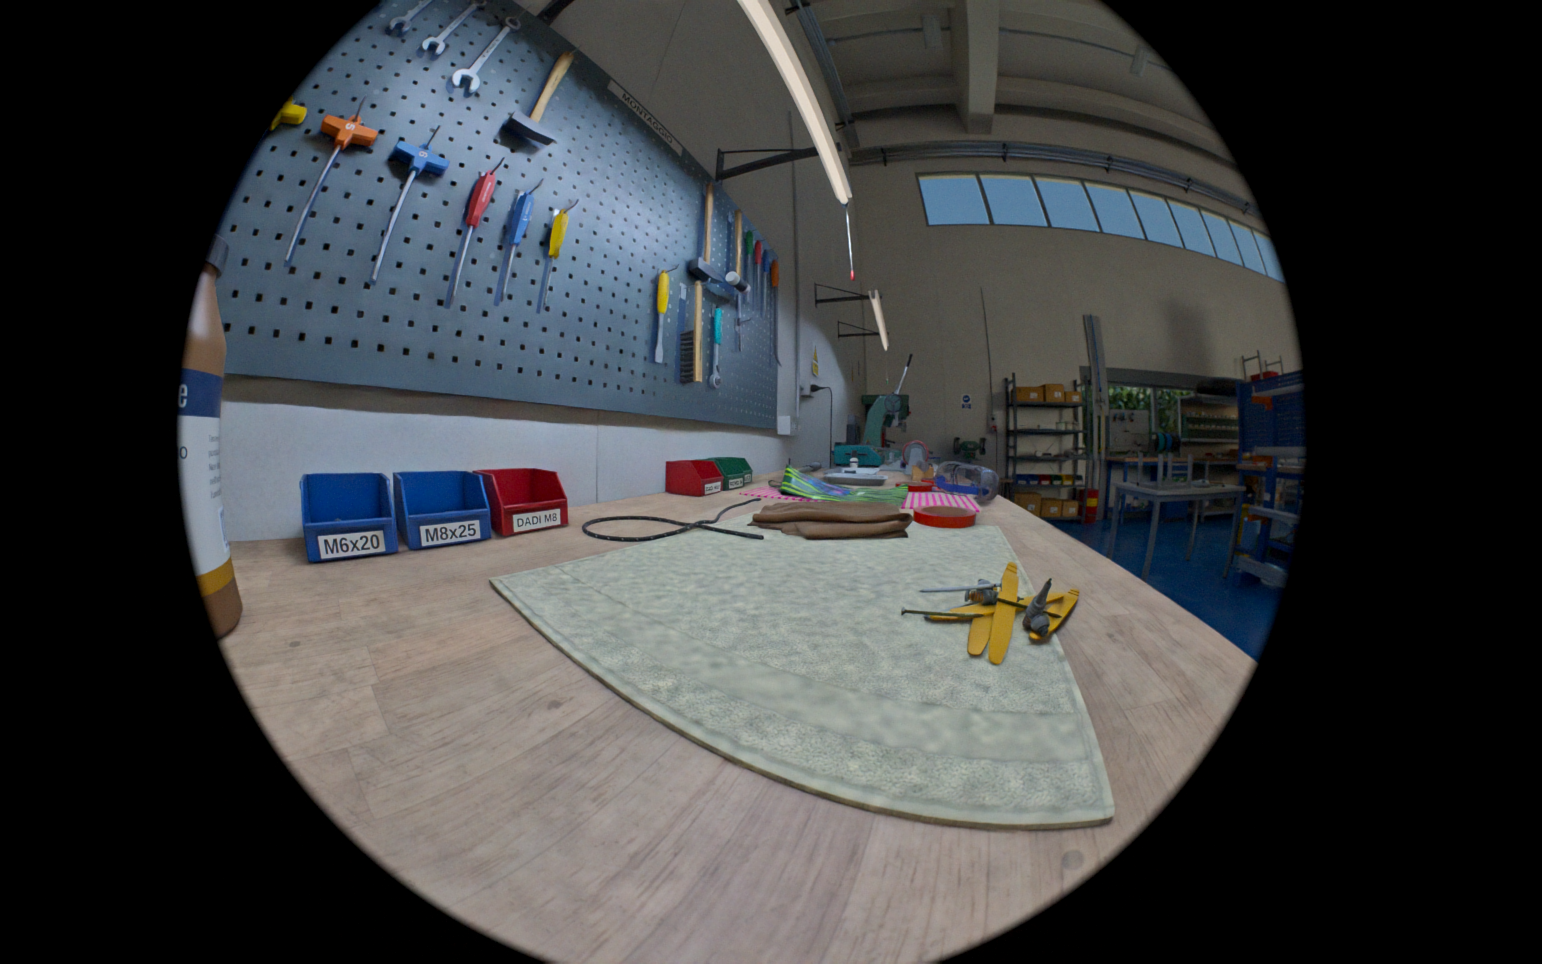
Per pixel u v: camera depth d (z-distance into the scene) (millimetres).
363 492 249
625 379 704
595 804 69
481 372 421
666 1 605
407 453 330
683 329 883
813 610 234
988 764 73
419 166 247
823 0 2305
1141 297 2852
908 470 1393
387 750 50
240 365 99
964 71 2823
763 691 143
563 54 374
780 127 1660
